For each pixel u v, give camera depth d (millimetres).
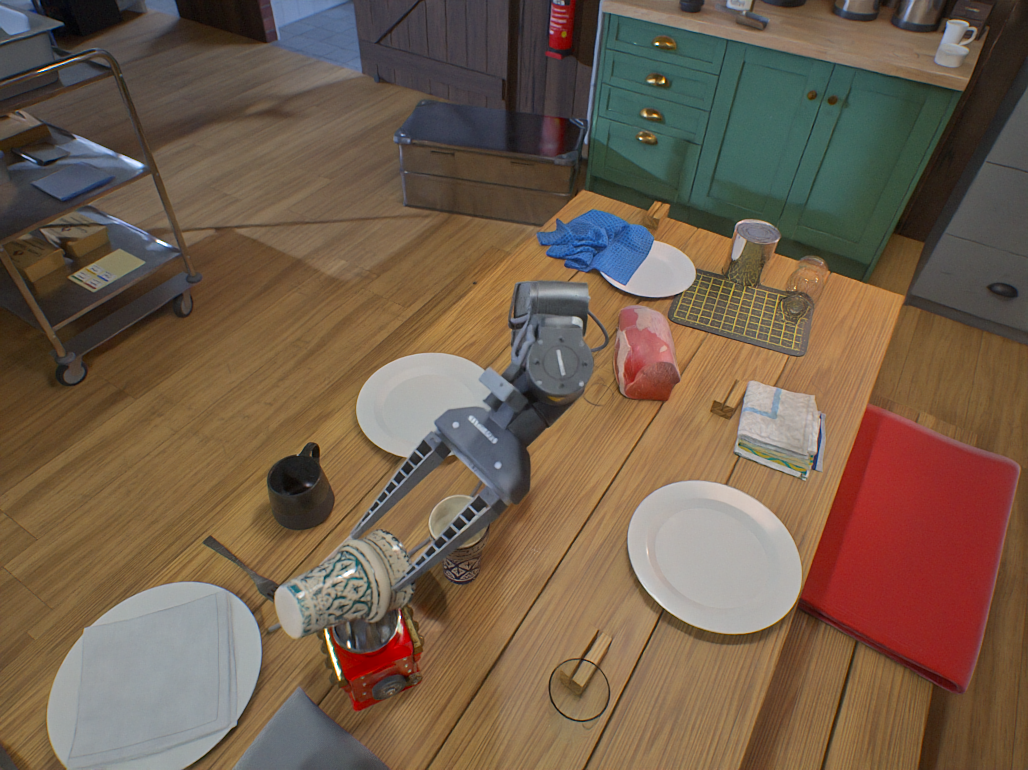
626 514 1137
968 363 2537
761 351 1430
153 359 2449
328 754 869
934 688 1693
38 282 2347
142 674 927
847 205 2625
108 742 859
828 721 1197
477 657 963
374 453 1215
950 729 1626
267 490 1154
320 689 927
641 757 877
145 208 3148
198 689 913
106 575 1854
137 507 2009
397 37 3957
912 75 2220
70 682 908
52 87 1940
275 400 2322
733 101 2624
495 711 912
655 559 1069
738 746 889
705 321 1491
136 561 1383
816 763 1149
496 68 3720
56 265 2394
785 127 2577
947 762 1575
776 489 1181
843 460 1229
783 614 996
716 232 3063
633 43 2700
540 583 1045
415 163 3039
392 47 4014
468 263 2906
